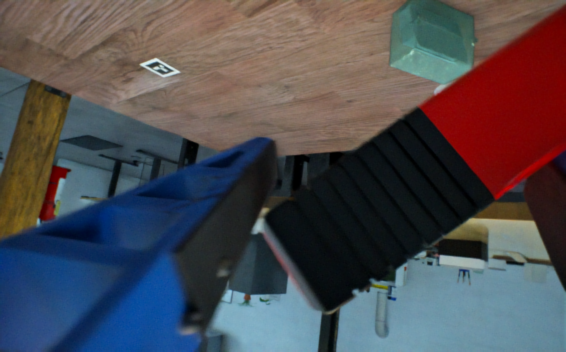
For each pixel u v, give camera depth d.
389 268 0.067
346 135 0.925
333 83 0.658
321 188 0.067
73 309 0.056
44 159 2.489
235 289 5.314
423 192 0.064
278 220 0.068
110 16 0.543
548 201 0.064
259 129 0.970
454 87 0.067
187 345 0.055
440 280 4.839
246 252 5.363
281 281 5.722
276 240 0.069
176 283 0.050
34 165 2.439
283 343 6.042
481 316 4.450
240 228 0.069
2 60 0.754
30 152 2.421
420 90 0.641
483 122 0.065
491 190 0.063
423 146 0.066
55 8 0.541
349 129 0.879
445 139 0.065
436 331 4.714
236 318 6.773
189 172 0.071
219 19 0.516
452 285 4.737
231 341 6.710
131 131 4.114
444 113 0.066
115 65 0.707
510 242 1.287
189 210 0.057
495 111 0.065
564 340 3.963
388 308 5.158
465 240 1.415
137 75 0.740
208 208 0.058
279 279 5.681
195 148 1.786
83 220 0.058
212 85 0.737
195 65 0.662
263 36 0.542
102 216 0.060
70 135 4.699
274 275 5.581
